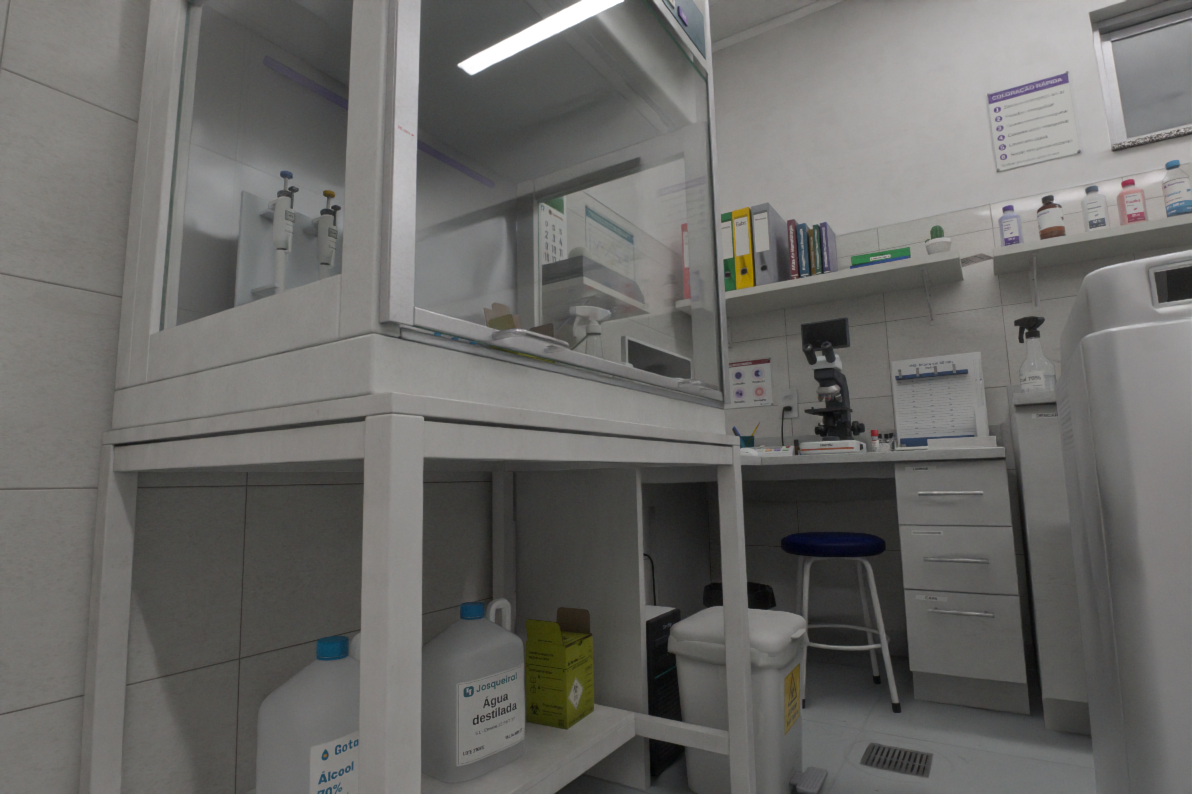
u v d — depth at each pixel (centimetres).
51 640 87.7
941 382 231.2
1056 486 164.2
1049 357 222.1
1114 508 81.2
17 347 87.5
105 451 92.1
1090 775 139.0
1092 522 95.1
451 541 154.3
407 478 58.2
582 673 134.8
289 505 120.0
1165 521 76.3
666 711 151.2
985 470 181.9
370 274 61.2
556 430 81.9
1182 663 74.1
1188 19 218.2
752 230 260.5
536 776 107.6
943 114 249.1
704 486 281.6
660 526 242.5
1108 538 82.5
